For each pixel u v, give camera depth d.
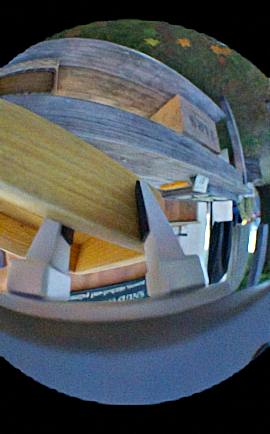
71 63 0.314
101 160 0.068
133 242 0.058
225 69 0.354
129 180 0.077
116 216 0.056
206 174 0.346
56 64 0.260
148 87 0.499
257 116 0.633
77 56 0.282
